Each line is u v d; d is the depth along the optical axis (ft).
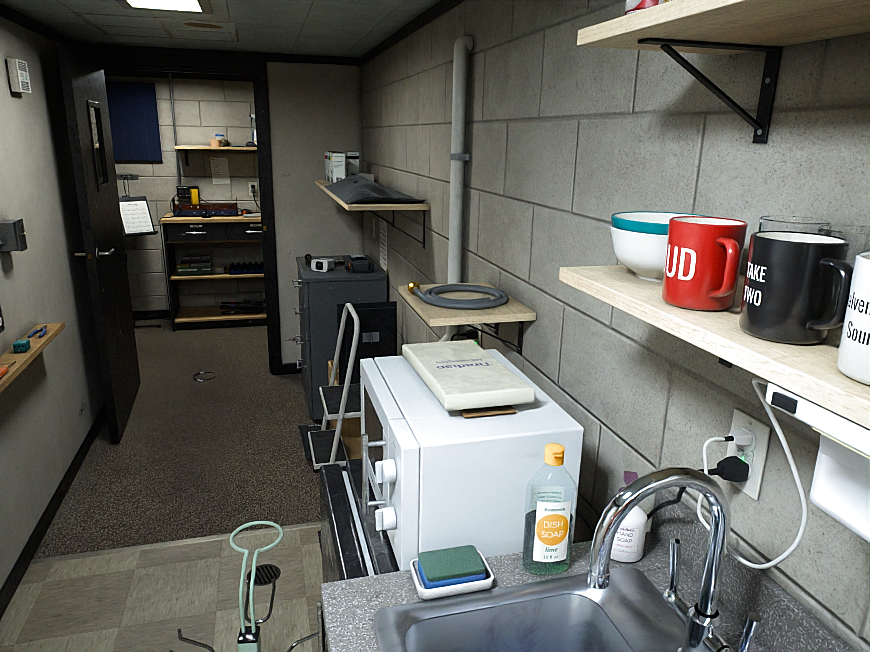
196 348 15.855
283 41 10.797
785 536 2.813
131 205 16.674
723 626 3.006
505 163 5.729
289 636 6.825
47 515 8.583
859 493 1.953
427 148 8.296
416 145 8.852
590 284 2.782
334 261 12.124
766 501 2.910
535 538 3.277
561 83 4.609
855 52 2.359
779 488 2.831
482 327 6.586
